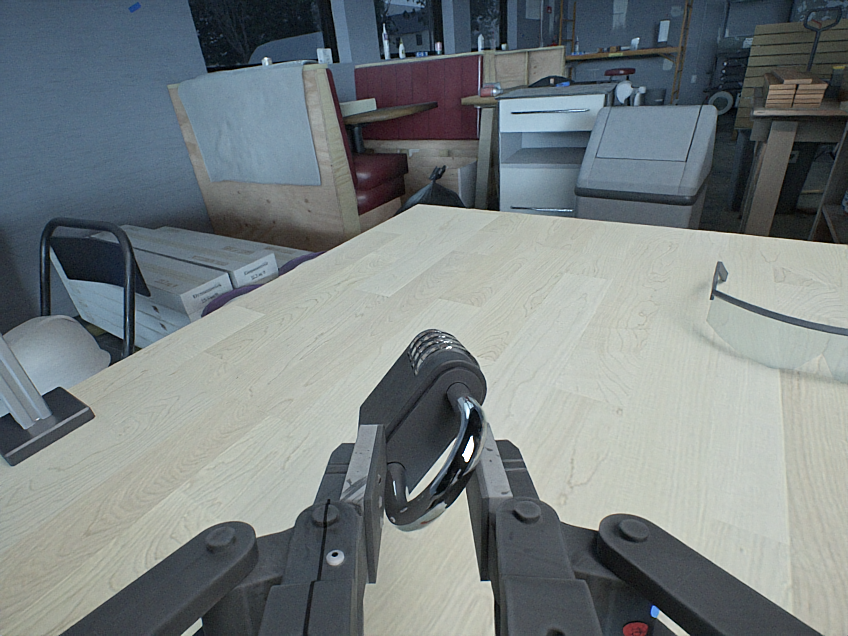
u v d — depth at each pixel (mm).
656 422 292
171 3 2500
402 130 3701
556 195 1923
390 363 379
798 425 277
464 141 3494
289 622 59
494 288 482
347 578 72
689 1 6696
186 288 1526
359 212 2434
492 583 91
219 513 261
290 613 60
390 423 138
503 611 66
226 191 2724
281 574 79
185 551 78
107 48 2293
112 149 2417
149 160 2590
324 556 77
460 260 557
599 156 1412
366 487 98
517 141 2161
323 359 393
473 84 3236
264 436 315
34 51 2049
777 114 1678
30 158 2127
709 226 2713
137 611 66
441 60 3303
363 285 519
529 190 1962
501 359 369
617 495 247
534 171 1913
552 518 85
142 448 315
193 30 2635
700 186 1337
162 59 2528
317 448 300
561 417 304
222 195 2767
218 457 301
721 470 254
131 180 2532
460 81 3281
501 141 1924
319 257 612
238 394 360
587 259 525
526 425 301
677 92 7212
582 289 461
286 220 2536
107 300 1936
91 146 2331
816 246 500
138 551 243
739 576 202
